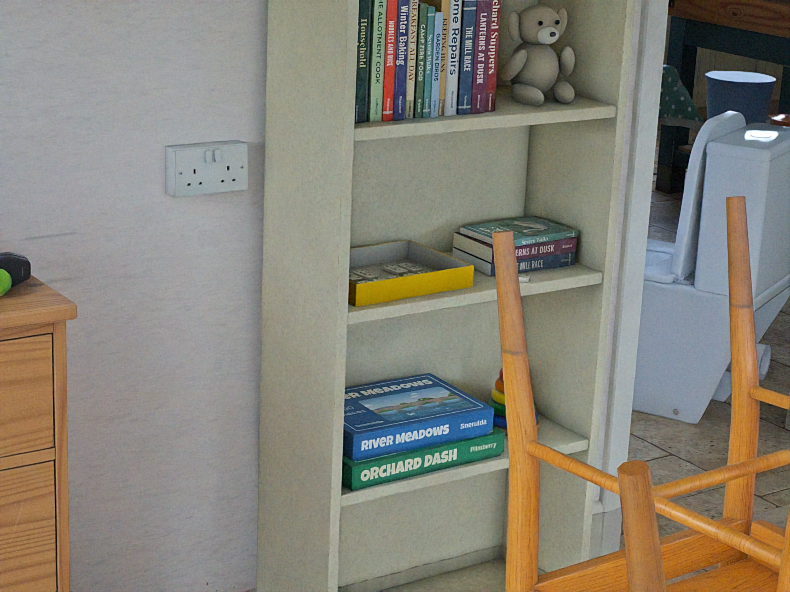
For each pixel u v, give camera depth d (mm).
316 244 2863
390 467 3006
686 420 4630
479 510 3492
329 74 2756
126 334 2948
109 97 2808
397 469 3017
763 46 6748
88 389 2935
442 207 3222
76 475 2968
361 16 2752
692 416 4612
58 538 2444
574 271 3161
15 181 2754
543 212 3290
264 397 3092
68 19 2730
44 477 2404
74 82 2765
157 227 2926
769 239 4411
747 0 6735
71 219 2829
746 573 1947
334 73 2743
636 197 3529
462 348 3347
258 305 3088
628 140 3497
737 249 1927
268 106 2939
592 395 3238
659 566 1159
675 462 4354
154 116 2865
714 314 4457
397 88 2824
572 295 3249
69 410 2925
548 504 3400
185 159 2877
